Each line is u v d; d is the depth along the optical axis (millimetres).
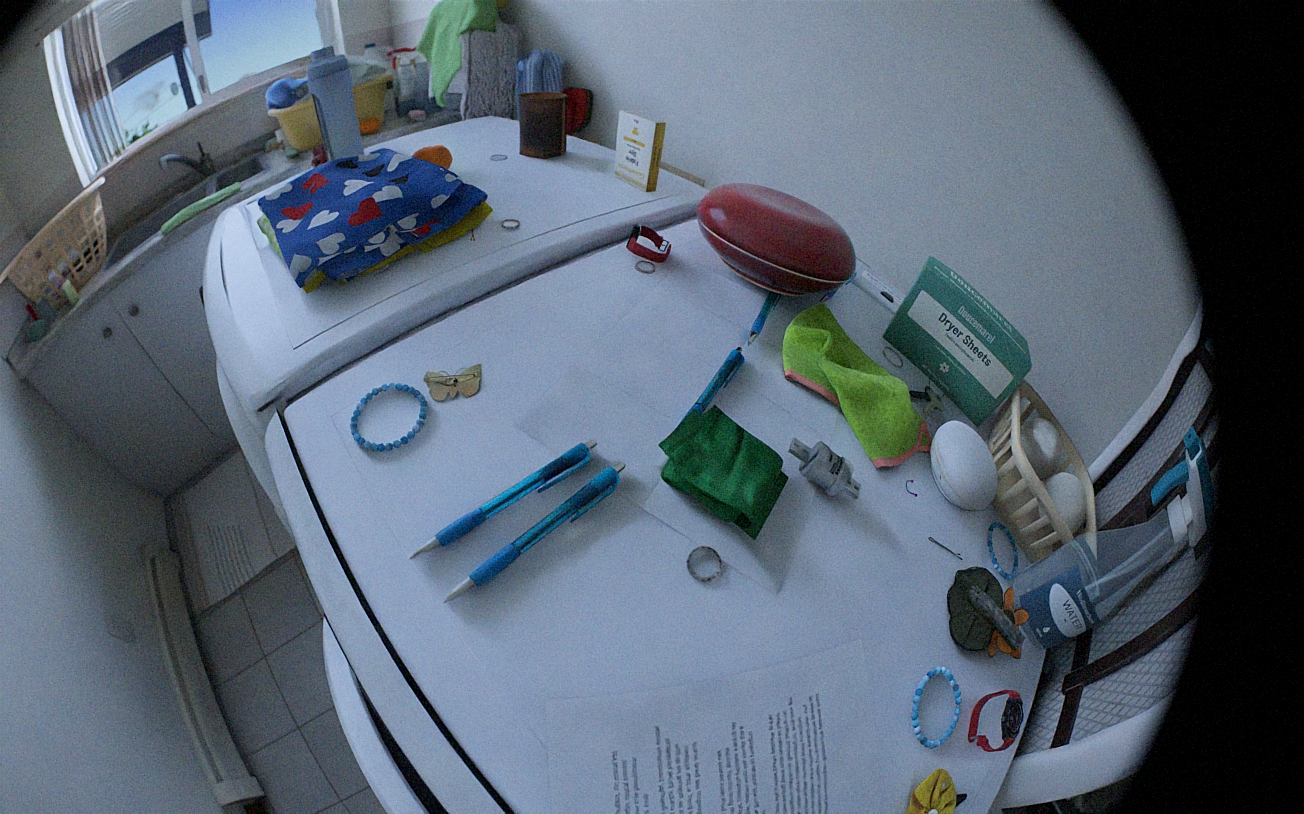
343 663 309
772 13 328
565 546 246
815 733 173
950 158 276
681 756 176
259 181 825
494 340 343
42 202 485
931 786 124
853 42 272
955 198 306
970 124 213
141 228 884
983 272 325
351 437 288
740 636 212
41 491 538
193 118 803
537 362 328
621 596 229
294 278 365
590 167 573
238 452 1408
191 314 947
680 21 451
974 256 327
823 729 173
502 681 202
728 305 377
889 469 274
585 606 226
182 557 1158
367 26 968
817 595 222
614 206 484
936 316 296
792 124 456
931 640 193
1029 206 200
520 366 326
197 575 1119
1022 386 259
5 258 382
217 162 1010
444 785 169
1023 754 118
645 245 439
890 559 231
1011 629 156
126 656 635
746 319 366
